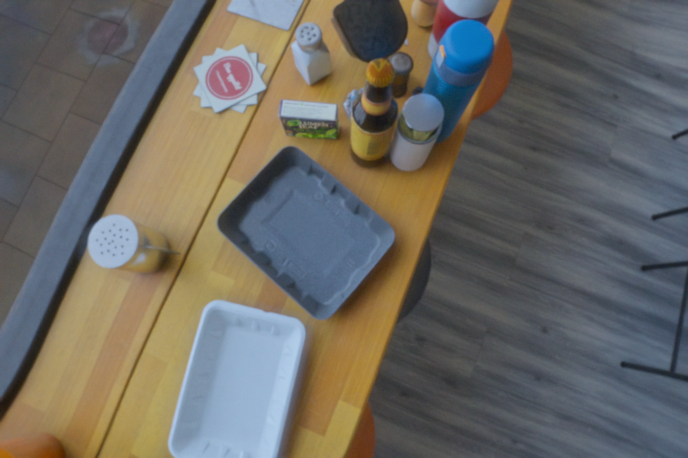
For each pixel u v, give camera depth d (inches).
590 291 60.68
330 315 23.26
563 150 65.25
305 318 24.66
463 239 62.67
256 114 27.51
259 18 28.82
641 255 61.57
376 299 24.80
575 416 57.10
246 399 23.68
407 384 58.61
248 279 25.21
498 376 58.56
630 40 69.23
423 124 20.96
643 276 60.91
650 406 57.07
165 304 25.07
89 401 23.90
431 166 26.45
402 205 25.96
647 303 60.07
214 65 28.00
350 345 24.30
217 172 26.68
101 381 24.13
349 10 23.68
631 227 62.49
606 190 63.78
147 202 26.36
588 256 61.75
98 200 25.86
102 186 26.01
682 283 60.54
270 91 27.76
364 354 24.18
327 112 24.27
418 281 36.02
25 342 24.07
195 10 28.52
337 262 25.18
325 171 25.07
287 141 27.00
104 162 26.34
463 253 62.23
